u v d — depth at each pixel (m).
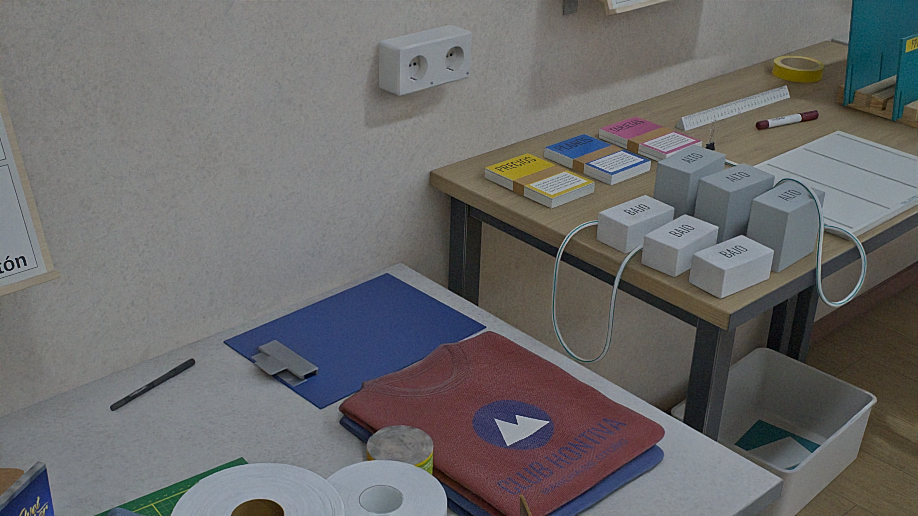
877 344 3.190
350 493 1.091
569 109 2.095
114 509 1.329
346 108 1.733
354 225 1.833
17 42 1.352
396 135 1.824
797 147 2.042
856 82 2.217
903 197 1.836
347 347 1.688
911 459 2.733
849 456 2.672
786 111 2.204
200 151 1.583
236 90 1.586
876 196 1.836
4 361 1.495
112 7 1.417
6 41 1.343
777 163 1.943
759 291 1.572
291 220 1.740
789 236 1.604
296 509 0.951
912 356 3.141
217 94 1.568
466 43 1.790
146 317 1.623
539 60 1.990
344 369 1.636
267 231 1.716
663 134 2.027
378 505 1.113
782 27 2.487
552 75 2.028
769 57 2.496
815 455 2.457
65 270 1.507
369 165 1.808
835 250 1.689
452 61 1.808
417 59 1.756
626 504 1.400
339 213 1.802
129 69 1.464
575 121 2.119
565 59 2.036
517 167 1.878
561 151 1.944
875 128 2.138
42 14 1.360
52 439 1.478
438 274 2.015
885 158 1.978
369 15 1.698
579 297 2.337
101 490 1.392
